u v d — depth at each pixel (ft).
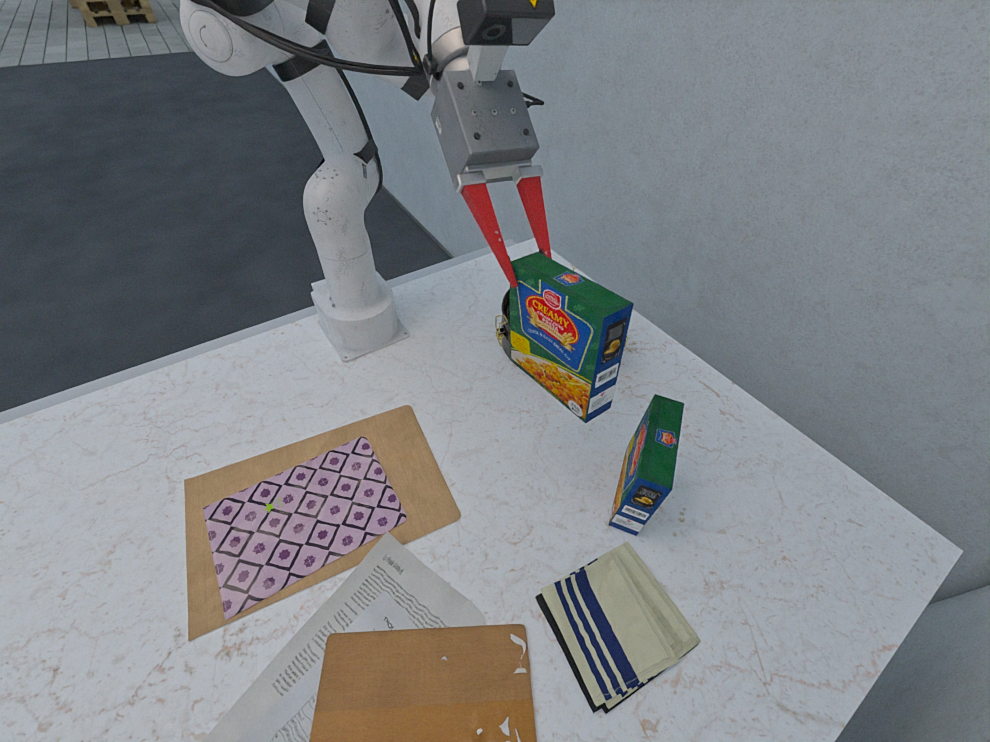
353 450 2.014
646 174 3.682
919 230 2.352
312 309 2.704
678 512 1.878
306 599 1.595
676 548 1.772
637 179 3.779
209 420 2.108
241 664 1.455
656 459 1.558
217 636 1.506
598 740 1.357
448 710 1.380
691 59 3.017
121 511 1.790
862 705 2.525
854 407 2.980
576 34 3.743
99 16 19.820
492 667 1.462
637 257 4.117
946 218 2.246
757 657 1.524
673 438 1.623
